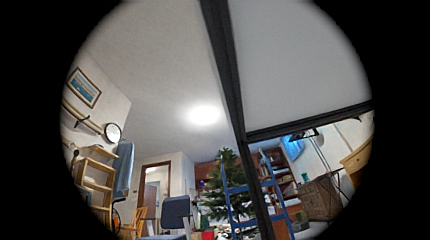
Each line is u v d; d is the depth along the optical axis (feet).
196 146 12.249
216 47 0.900
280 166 14.288
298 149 9.853
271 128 2.134
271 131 2.142
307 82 1.485
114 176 4.515
